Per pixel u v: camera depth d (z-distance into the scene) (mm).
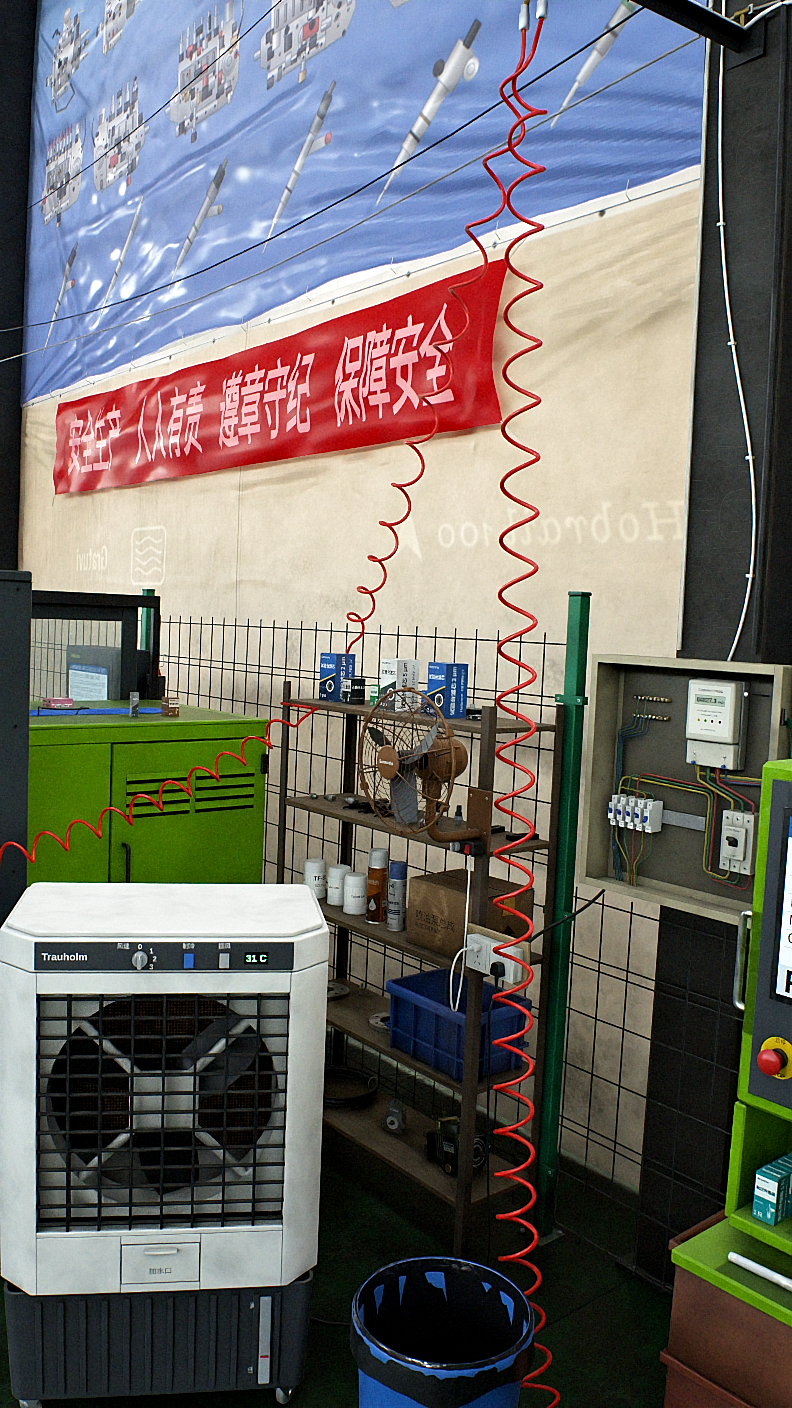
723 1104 2807
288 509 4980
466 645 4089
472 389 3936
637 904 3482
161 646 5963
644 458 3437
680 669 2884
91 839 3433
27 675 2921
